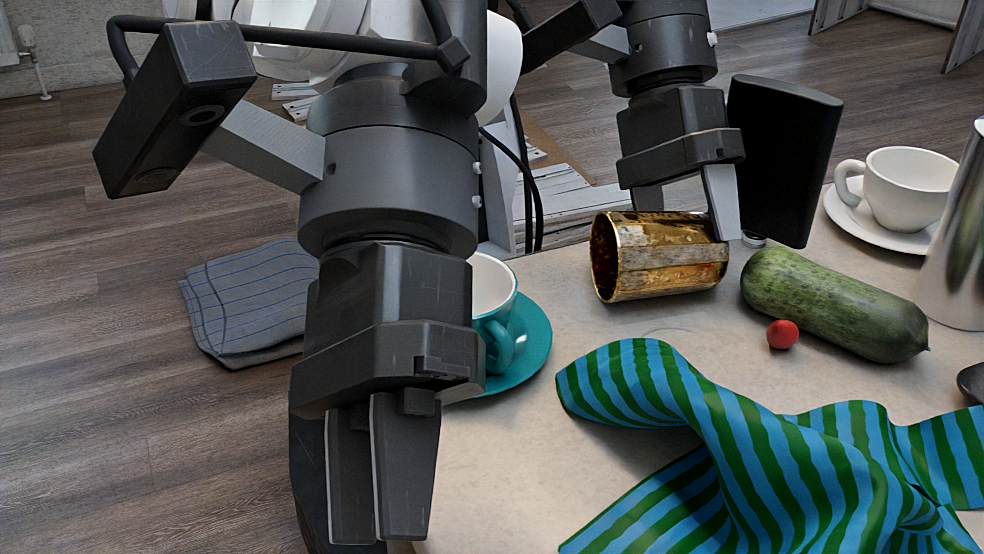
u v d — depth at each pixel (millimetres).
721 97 690
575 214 2392
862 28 3907
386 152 391
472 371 358
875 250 774
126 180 391
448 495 540
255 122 383
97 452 1770
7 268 2294
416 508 360
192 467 1741
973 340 672
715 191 670
